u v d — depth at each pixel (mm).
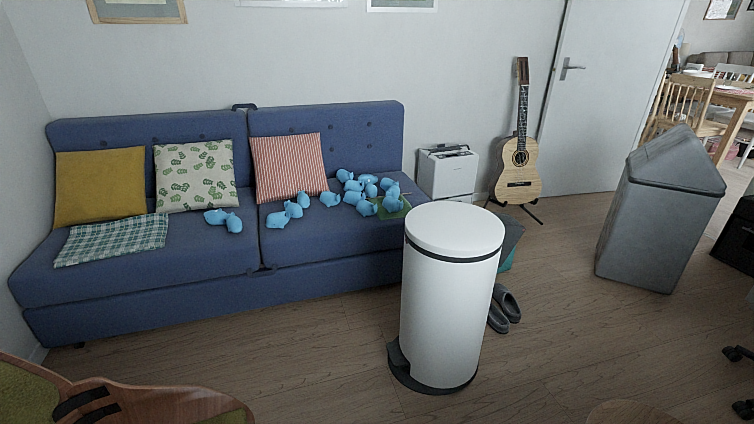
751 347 1662
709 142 4367
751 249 2086
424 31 2229
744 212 2088
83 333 1581
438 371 1404
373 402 1416
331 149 2220
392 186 1985
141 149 1892
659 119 3509
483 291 1244
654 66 2638
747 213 2075
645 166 1759
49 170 1822
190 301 1658
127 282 1529
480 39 2352
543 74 2602
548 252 2320
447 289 1207
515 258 2261
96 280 1487
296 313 1835
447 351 1346
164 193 1821
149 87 1957
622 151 2946
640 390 1468
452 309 1246
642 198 1816
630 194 1835
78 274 1459
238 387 1470
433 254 1165
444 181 2396
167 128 1916
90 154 1803
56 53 1781
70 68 1824
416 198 2029
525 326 1767
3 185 1503
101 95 1913
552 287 2022
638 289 2011
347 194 1922
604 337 1709
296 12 1989
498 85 2541
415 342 1393
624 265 1994
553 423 1347
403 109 2245
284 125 2077
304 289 1812
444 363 1378
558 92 2585
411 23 2186
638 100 2748
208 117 1954
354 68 2213
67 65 1815
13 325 1453
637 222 1873
